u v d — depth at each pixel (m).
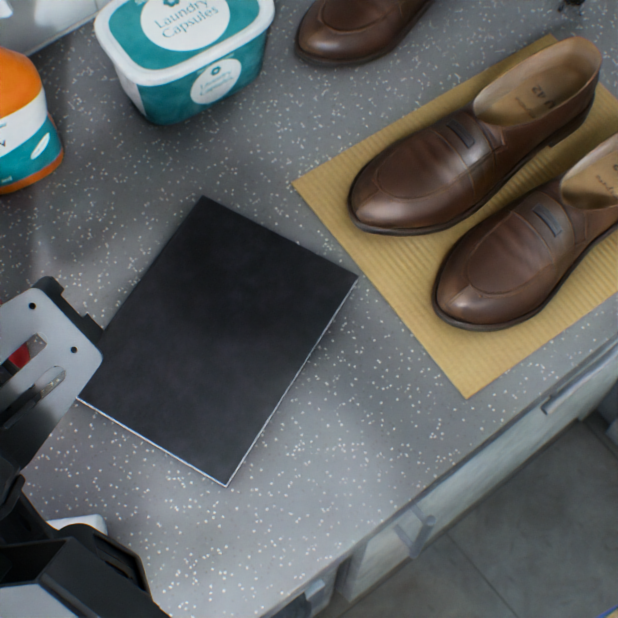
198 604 0.837
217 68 0.996
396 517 0.898
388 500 0.877
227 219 0.981
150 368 0.916
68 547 0.333
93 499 0.874
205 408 0.900
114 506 0.872
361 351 0.936
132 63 0.963
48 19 1.061
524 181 1.012
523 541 1.774
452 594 1.734
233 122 1.041
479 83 1.063
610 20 1.109
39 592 0.306
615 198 0.975
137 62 0.963
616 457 1.840
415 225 0.969
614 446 1.849
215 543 0.860
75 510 0.870
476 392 0.920
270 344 0.927
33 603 0.307
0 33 1.029
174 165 1.019
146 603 0.338
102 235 0.984
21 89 0.891
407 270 0.968
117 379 0.911
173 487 0.880
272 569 0.851
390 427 0.905
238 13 0.989
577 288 0.962
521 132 0.964
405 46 1.086
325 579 1.433
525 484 1.818
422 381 0.924
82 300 0.955
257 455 0.893
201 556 0.855
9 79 0.878
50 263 0.971
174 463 0.889
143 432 0.890
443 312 0.930
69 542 0.336
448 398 0.917
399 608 1.724
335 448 0.897
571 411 1.589
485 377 0.923
